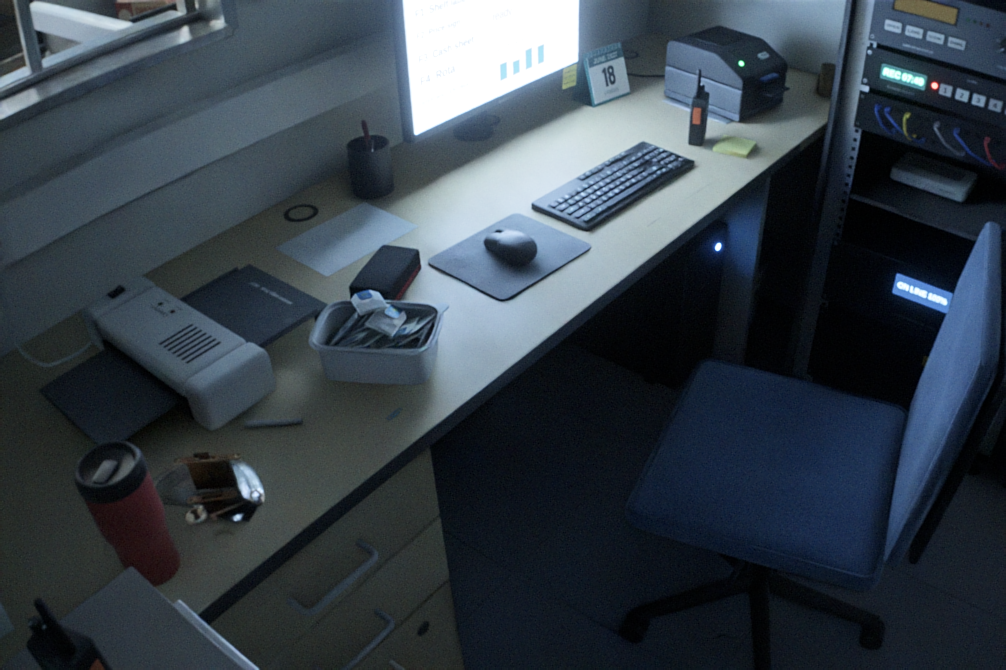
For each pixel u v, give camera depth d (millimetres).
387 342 1296
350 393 1269
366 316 1302
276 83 1541
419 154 1884
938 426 1234
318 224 1643
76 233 1359
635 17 2510
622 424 2337
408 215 1675
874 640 1820
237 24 1464
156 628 757
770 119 2087
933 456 1240
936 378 1424
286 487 1120
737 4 2383
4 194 1204
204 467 1078
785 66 2097
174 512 1075
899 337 2137
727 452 1594
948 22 1681
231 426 1205
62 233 1291
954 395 1198
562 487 2154
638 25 2540
